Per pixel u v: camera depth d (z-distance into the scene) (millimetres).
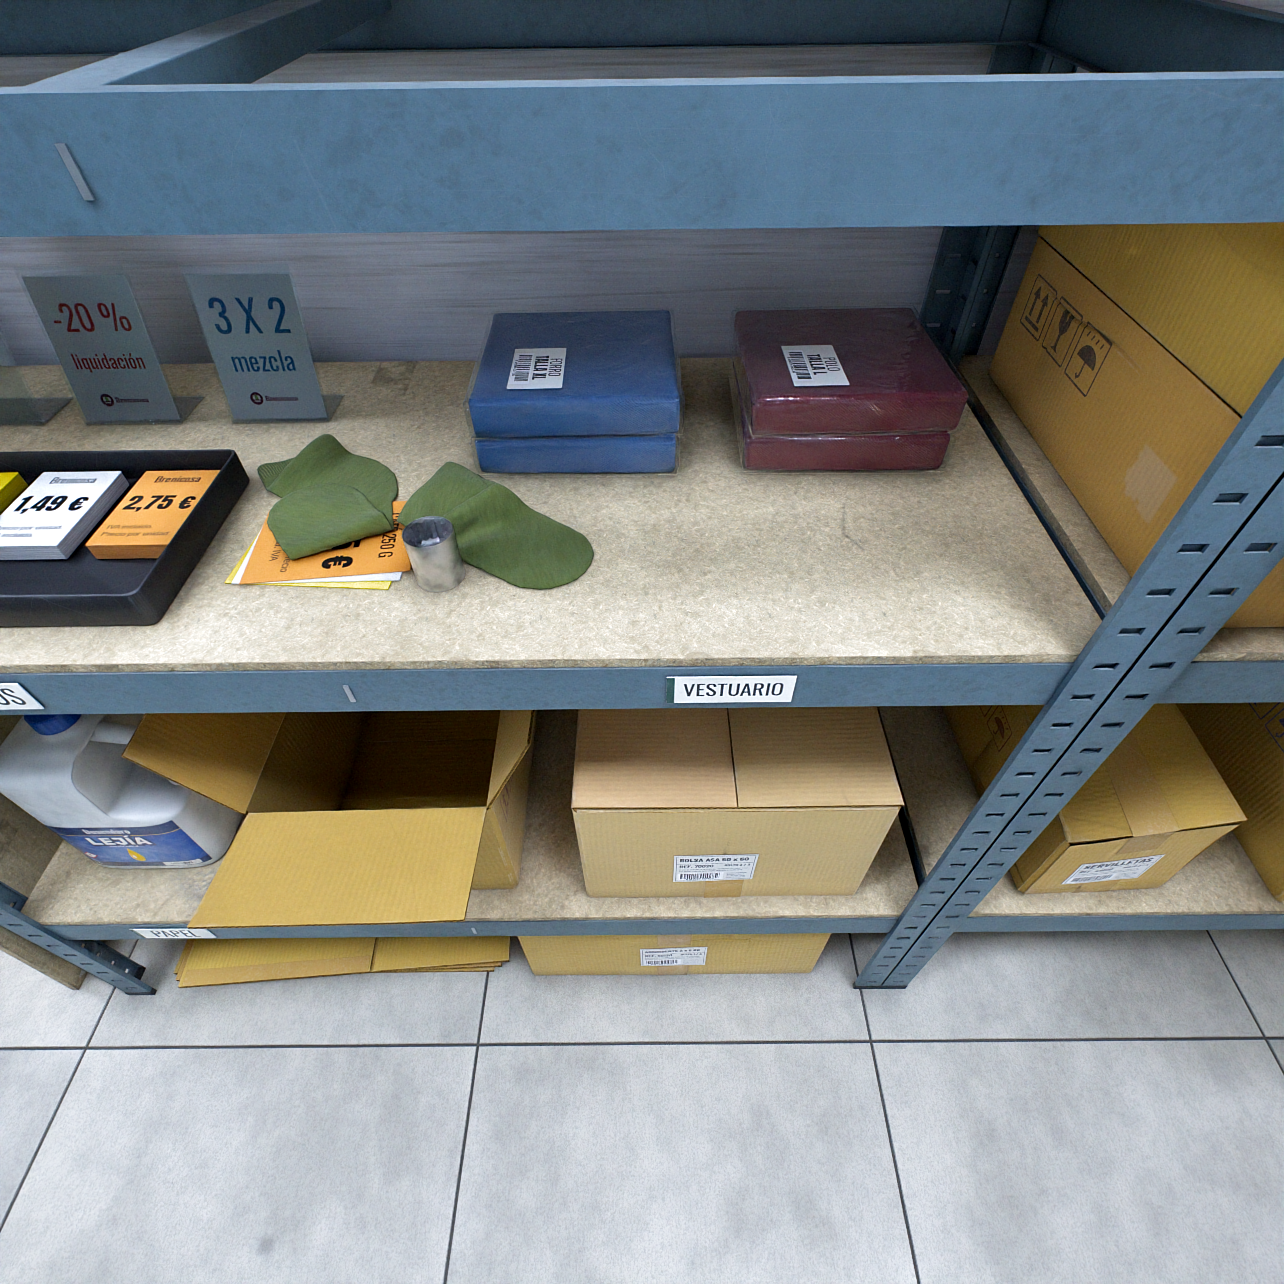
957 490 661
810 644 530
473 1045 1062
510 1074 1034
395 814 765
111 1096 1020
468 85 272
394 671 529
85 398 740
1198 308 500
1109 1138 975
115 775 844
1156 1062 1037
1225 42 424
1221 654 522
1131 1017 1078
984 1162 958
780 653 524
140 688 543
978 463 691
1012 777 637
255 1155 971
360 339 876
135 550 591
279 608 562
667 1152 969
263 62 403
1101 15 539
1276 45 390
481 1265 892
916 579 578
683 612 555
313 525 620
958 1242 903
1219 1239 902
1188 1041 1055
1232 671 535
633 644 532
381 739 1080
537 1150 972
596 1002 1099
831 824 768
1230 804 795
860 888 923
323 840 739
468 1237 910
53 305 690
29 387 813
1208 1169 951
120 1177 956
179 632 545
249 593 574
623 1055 1049
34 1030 1079
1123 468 583
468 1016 1087
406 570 586
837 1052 1049
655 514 640
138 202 297
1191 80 269
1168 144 284
